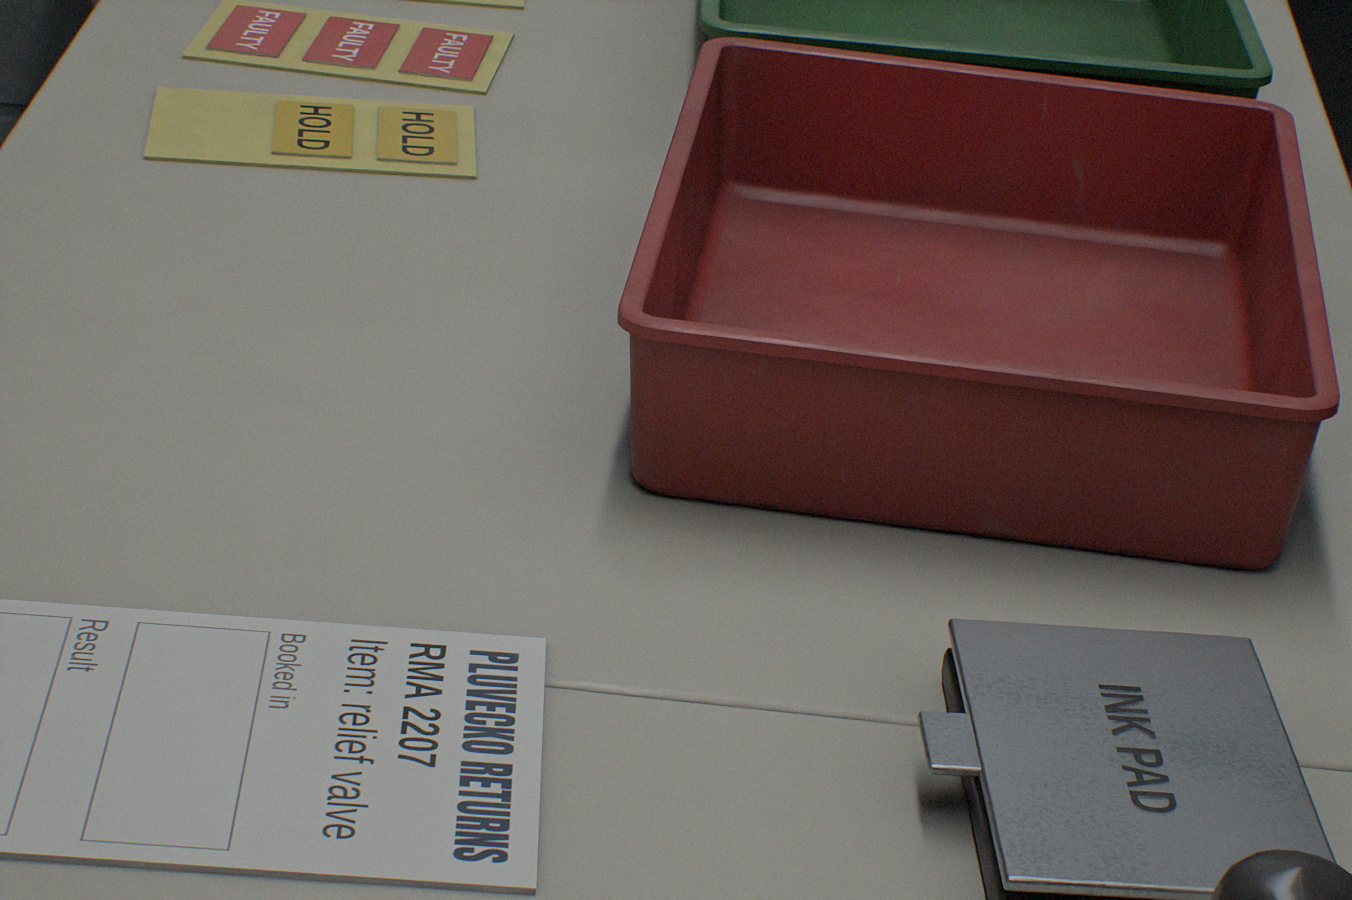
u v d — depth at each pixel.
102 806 0.707
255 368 0.912
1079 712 0.750
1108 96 1.028
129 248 0.978
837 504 0.857
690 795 0.735
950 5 1.238
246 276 0.968
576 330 0.954
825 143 1.042
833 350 0.833
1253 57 1.066
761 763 0.750
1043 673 0.765
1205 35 1.146
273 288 0.962
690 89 0.992
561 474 0.871
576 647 0.790
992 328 0.972
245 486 0.849
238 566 0.811
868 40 1.048
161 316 0.937
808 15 1.213
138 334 0.925
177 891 0.685
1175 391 0.828
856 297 0.983
